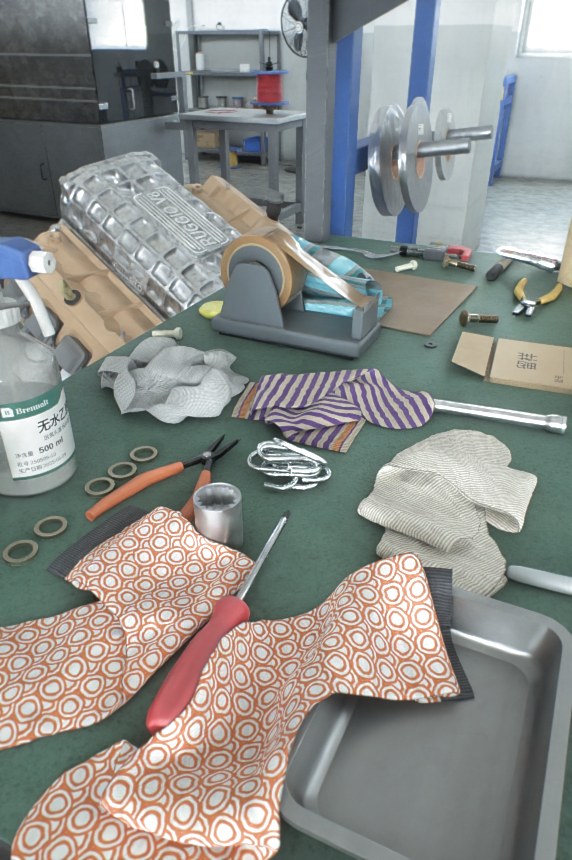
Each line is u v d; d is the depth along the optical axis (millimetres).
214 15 6806
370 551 495
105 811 325
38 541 505
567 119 5890
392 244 1245
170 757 340
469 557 478
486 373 759
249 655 402
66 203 1750
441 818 324
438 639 400
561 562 485
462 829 320
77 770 344
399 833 318
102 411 683
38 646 414
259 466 576
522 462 600
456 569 459
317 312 866
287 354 807
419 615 406
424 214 3664
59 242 1719
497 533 513
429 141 1343
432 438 630
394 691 371
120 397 683
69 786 337
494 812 327
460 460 565
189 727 345
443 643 400
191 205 1727
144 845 311
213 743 354
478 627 414
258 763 333
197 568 472
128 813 315
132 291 1654
